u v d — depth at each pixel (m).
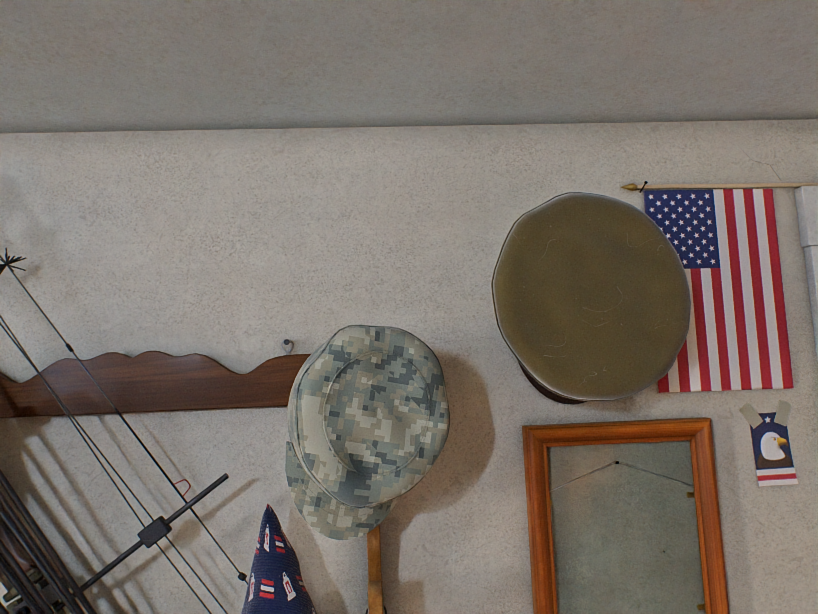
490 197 0.941
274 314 0.902
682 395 0.920
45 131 0.913
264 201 0.922
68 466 0.861
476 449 0.894
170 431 0.874
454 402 0.901
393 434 0.707
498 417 0.901
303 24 0.674
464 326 0.915
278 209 0.922
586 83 0.835
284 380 0.873
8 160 0.909
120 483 0.862
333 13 0.657
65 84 0.780
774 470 0.911
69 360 0.861
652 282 0.804
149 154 0.921
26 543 0.761
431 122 0.937
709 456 0.884
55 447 0.864
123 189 0.913
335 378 0.698
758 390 0.927
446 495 0.884
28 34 0.671
